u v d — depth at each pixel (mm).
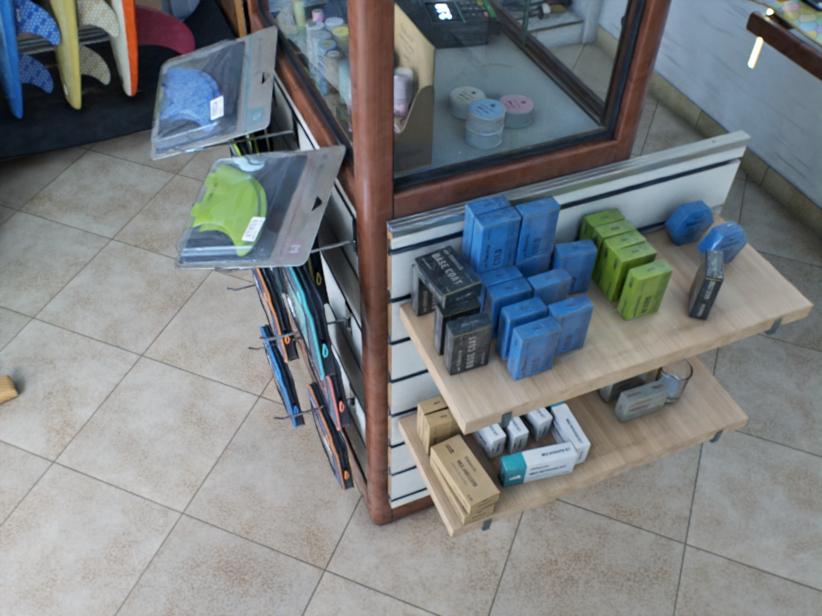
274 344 1571
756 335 2014
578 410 1352
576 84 1206
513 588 1546
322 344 1110
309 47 1172
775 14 1874
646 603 1528
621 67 1045
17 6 2206
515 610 1515
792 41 1793
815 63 1749
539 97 1181
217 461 1735
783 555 1601
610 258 1108
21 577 1548
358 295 1213
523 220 1021
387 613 1508
